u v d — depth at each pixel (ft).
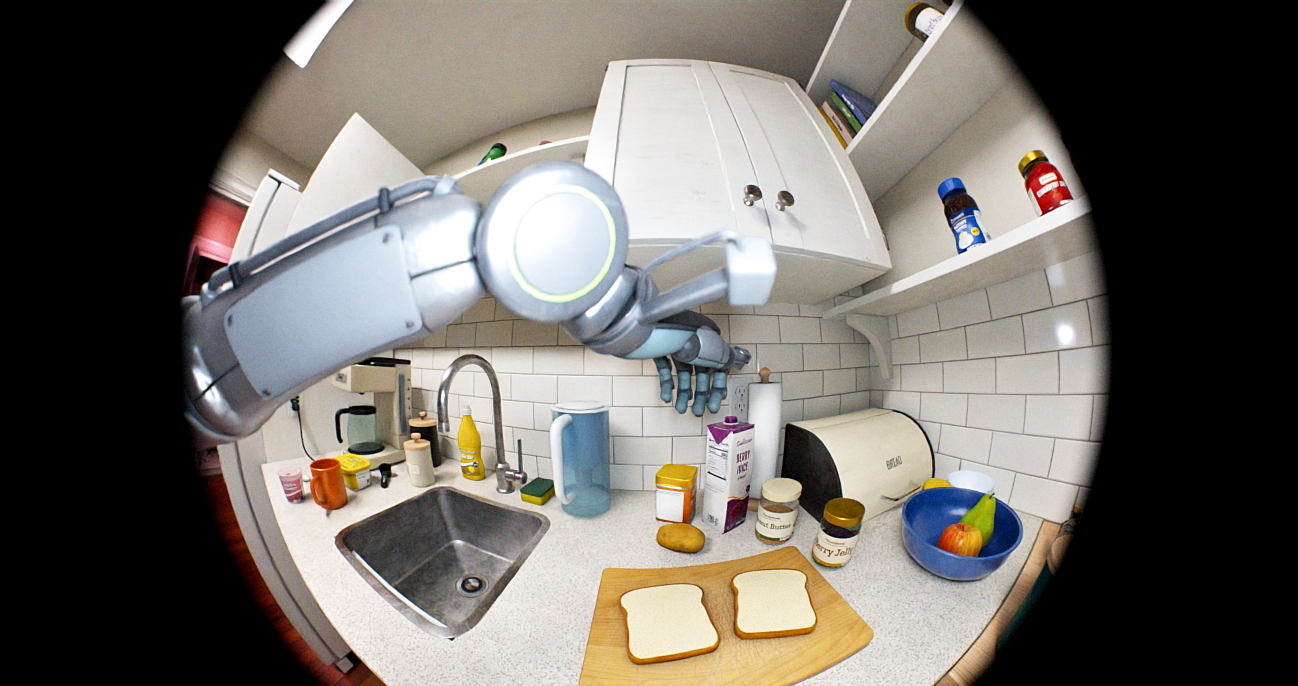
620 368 2.035
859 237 1.015
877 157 1.001
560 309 0.334
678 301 0.371
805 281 1.441
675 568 0.869
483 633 0.355
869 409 1.697
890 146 0.829
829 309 1.854
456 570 0.953
